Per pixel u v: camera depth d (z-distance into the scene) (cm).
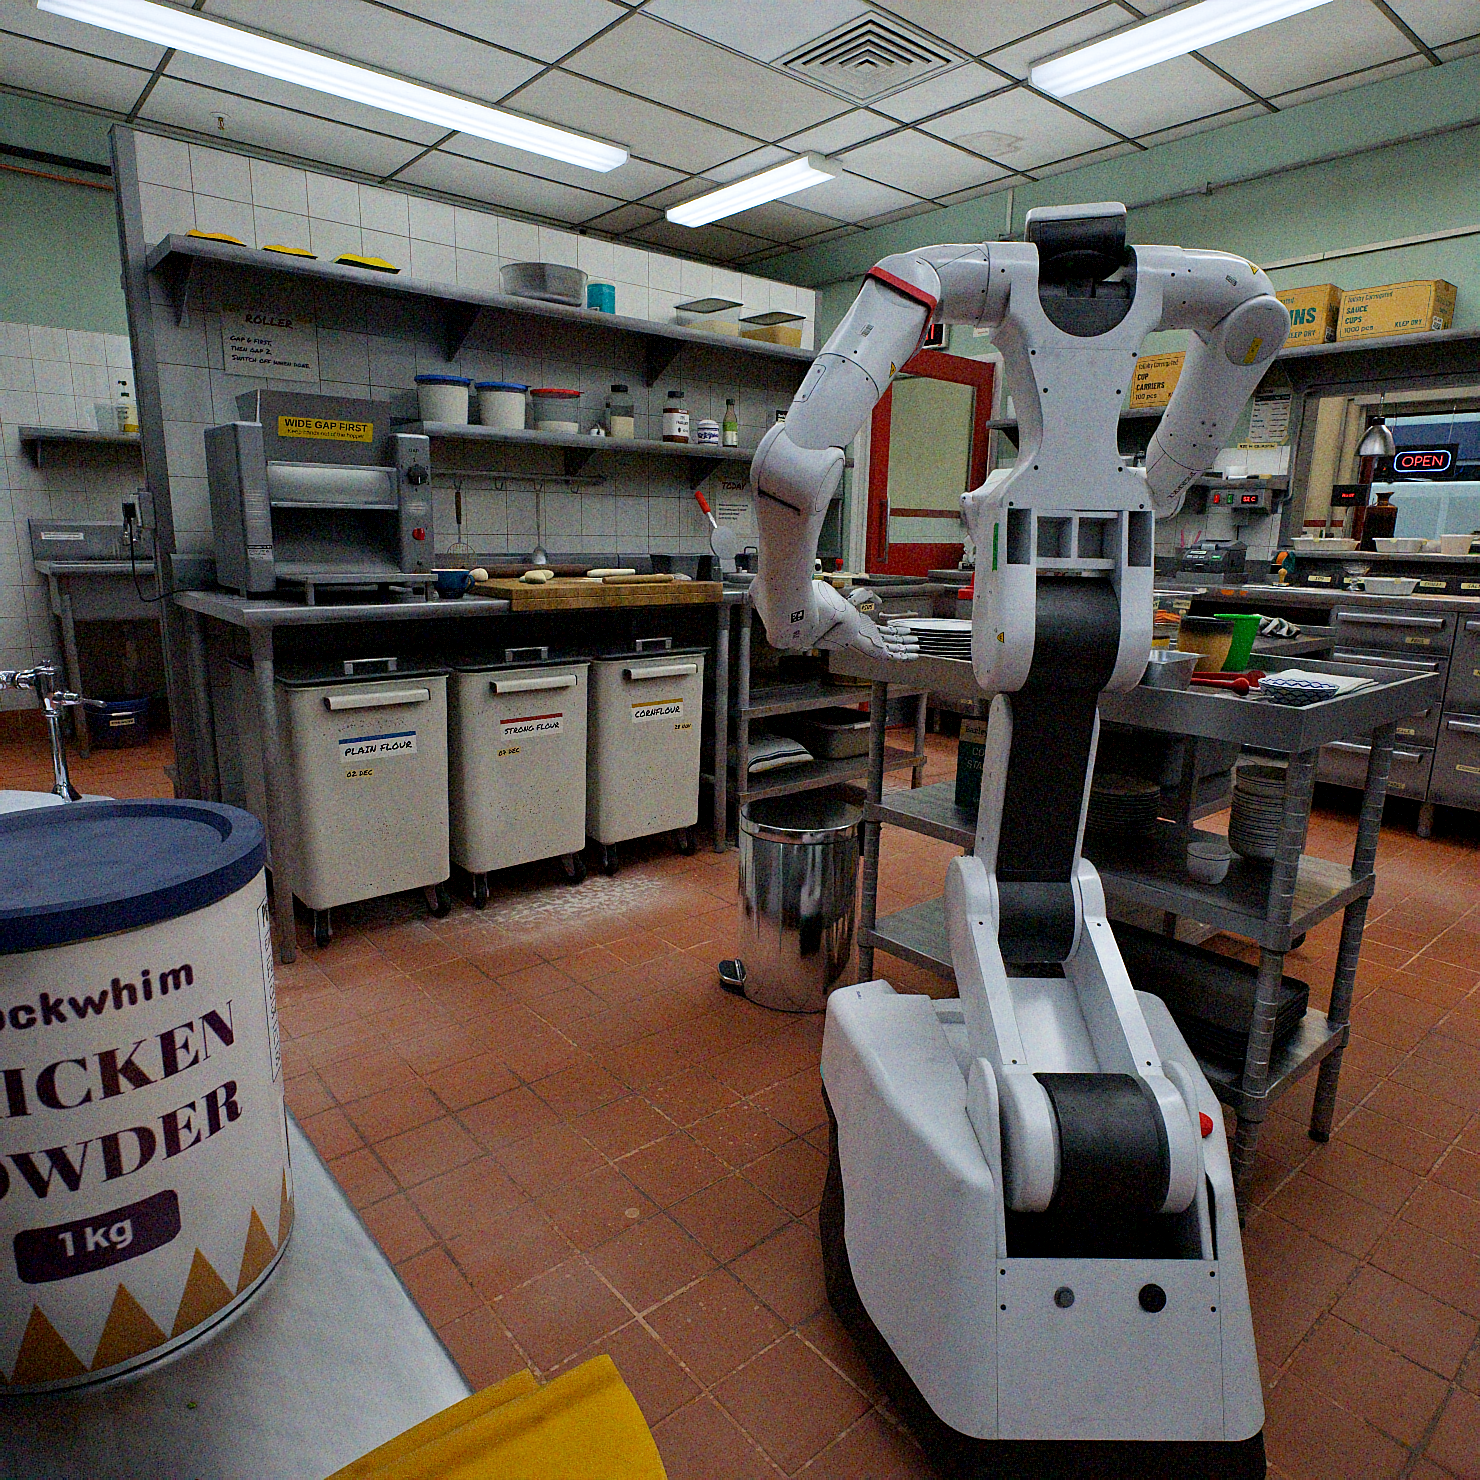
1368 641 368.2
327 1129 179.5
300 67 391.0
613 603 284.1
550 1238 153.4
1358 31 361.8
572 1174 168.5
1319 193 422.6
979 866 140.6
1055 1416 108.3
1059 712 130.0
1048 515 124.1
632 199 564.3
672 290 369.3
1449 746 352.5
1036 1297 109.5
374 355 303.7
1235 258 122.8
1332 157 412.9
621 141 479.6
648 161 504.0
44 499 472.4
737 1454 118.2
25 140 445.0
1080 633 122.8
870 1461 117.7
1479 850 354.6
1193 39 355.3
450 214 311.2
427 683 257.6
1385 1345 136.3
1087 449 123.3
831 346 117.1
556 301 311.5
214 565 282.0
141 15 353.4
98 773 423.3
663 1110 187.5
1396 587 367.0
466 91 426.8
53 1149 30.7
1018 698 129.6
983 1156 115.5
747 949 229.9
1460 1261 152.1
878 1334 123.2
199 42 372.0
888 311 118.2
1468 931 280.8
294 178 281.0
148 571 448.2
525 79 414.2
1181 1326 109.5
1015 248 121.8
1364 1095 197.2
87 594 437.7
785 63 394.6
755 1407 124.6
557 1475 28.5
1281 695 143.6
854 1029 144.8
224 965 33.9
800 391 117.6
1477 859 344.5
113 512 491.4
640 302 361.3
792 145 480.0
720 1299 141.9
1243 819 171.2
